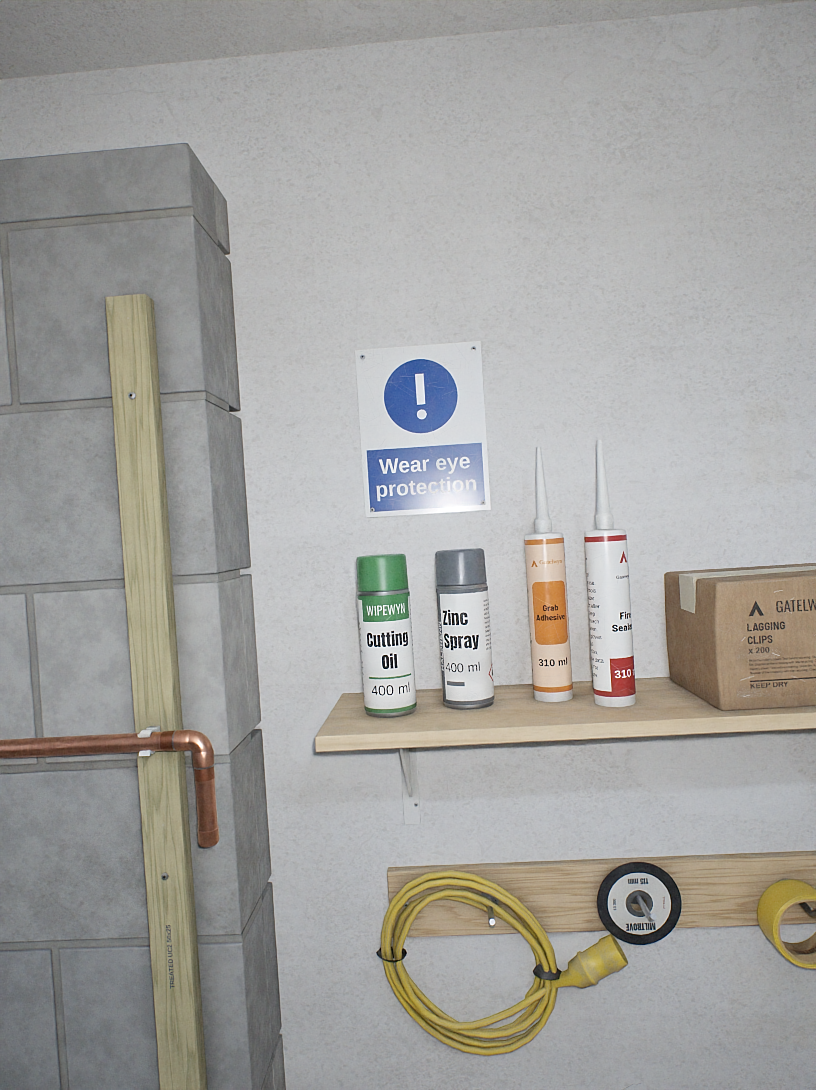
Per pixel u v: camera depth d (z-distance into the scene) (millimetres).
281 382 1044
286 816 1056
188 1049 880
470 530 1035
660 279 1015
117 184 889
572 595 1029
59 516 901
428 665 1042
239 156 1041
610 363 1020
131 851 905
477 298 1028
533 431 1028
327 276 1038
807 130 1001
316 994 1060
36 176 894
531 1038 1007
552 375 1025
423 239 1030
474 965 1047
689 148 1009
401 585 900
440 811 1045
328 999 1059
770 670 823
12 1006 916
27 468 902
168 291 888
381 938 1018
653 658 1025
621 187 1015
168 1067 882
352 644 1047
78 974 912
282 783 1056
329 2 944
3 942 917
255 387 1046
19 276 897
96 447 897
